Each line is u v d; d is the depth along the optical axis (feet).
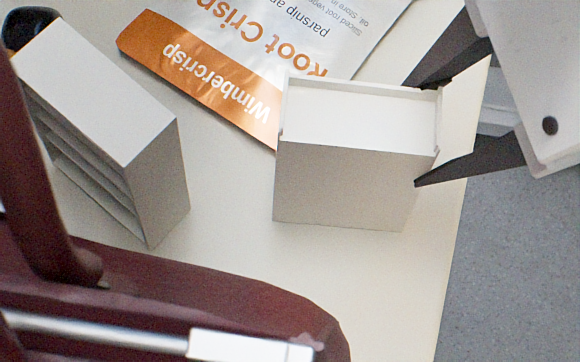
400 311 1.429
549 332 4.090
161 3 1.426
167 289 0.909
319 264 1.412
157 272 0.948
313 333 0.936
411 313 1.434
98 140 1.040
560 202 4.309
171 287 0.918
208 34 1.425
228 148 1.422
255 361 0.653
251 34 1.444
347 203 1.345
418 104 1.210
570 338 4.112
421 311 1.440
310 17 1.484
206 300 0.912
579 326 4.144
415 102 1.210
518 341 4.032
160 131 1.067
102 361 0.639
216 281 0.980
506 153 1.078
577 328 4.138
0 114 0.512
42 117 1.160
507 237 4.171
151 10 1.419
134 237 1.333
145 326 0.651
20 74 1.032
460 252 4.078
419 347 1.421
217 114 1.433
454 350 3.930
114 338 0.638
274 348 0.660
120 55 1.411
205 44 1.421
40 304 0.631
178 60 1.406
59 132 1.162
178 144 1.147
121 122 1.055
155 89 1.413
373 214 1.390
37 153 0.552
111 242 1.319
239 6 1.448
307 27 1.477
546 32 0.901
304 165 1.211
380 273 1.438
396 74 1.555
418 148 1.191
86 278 0.702
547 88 0.924
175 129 1.104
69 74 1.052
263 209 1.410
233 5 1.446
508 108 3.818
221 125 1.430
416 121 1.202
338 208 1.364
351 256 1.432
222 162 1.412
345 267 1.423
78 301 0.647
